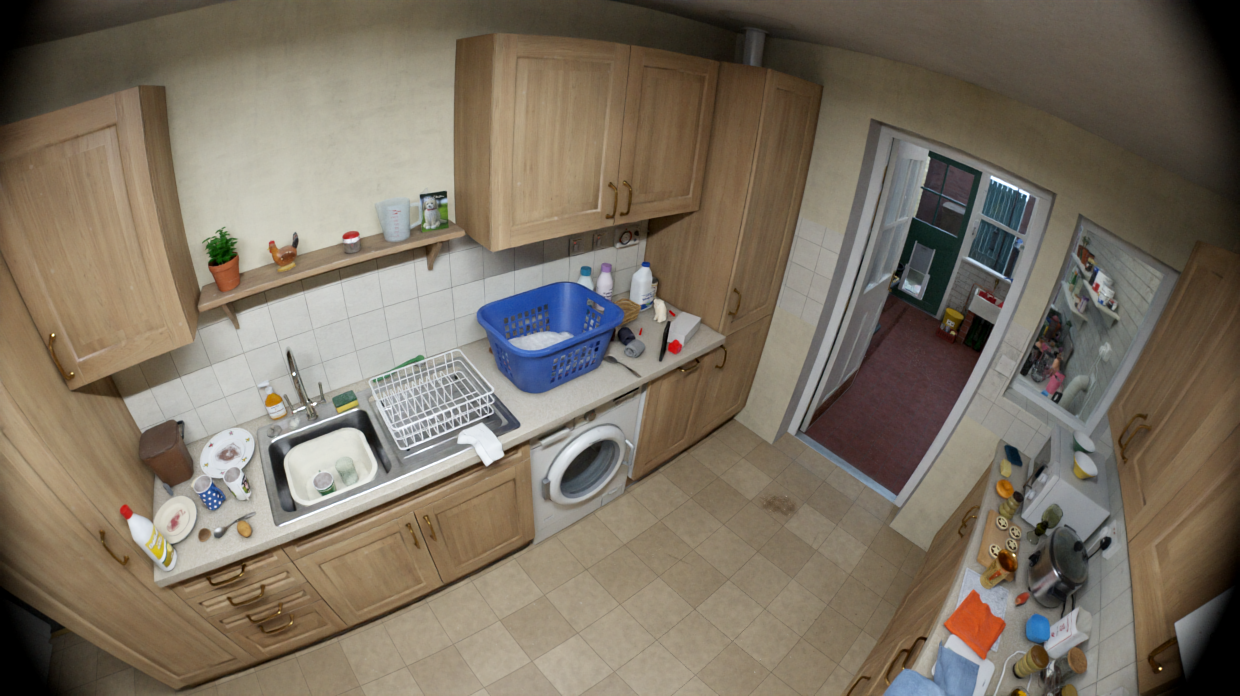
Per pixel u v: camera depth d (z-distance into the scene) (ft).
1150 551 1.354
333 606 4.360
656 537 7.348
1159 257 2.803
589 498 7.341
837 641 5.495
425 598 5.820
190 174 3.023
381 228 4.930
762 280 7.613
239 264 3.843
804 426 9.754
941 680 2.358
